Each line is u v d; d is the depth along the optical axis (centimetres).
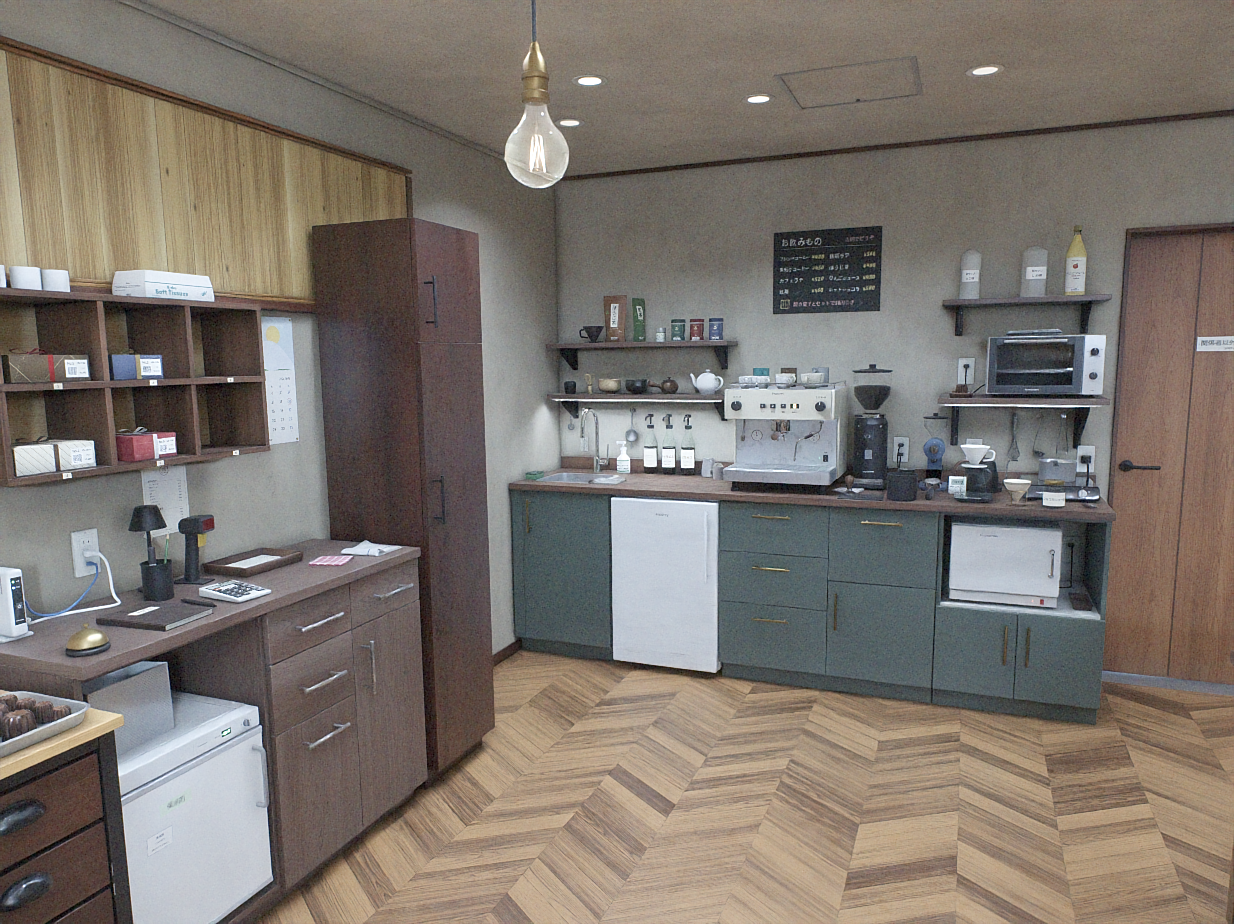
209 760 212.9
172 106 244.1
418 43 267.7
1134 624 403.4
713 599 400.4
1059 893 243.8
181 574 255.2
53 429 214.4
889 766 320.2
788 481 386.4
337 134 309.3
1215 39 272.8
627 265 461.1
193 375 228.9
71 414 211.2
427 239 283.9
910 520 364.7
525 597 441.8
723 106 339.3
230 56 263.9
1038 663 353.1
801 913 236.5
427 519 290.8
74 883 161.3
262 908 238.1
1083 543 394.1
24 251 207.7
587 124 363.1
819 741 341.6
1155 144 365.0
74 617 213.2
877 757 327.4
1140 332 386.8
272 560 258.9
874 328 417.8
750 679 407.8
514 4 239.1
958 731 349.1
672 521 402.9
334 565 263.1
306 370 299.8
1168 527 392.8
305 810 243.7
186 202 249.7
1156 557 396.3
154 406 234.4
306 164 293.7
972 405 369.6
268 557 272.6
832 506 376.3
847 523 374.8
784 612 390.9
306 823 244.3
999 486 391.1
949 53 282.5
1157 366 386.0
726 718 364.3
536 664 431.4
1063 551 397.1
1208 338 377.1
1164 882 248.3
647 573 411.4
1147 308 384.5
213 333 255.5
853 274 417.7
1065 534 396.4
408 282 281.0
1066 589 384.6
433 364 290.1
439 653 300.7
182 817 206.1
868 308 417.2
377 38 263.1
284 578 249.0
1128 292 386.5
